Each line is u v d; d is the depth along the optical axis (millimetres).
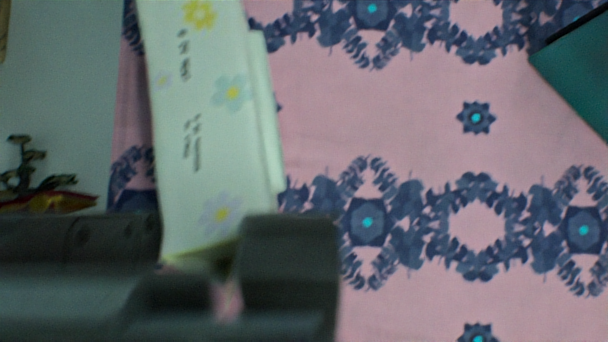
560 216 268
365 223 259
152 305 65
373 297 255
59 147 253
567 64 251
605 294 265
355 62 270
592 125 271
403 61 272
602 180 272
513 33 279
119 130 255
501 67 276
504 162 269
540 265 264
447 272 260
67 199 214
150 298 64
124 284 61
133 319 61
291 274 67
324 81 267
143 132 256
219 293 249
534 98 275
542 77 276
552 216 268
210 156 157
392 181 263
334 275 67
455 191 265
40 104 255
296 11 270
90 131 255
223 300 249
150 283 62
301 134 263
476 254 262
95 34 261
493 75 275
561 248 266
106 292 60
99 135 255
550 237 266
